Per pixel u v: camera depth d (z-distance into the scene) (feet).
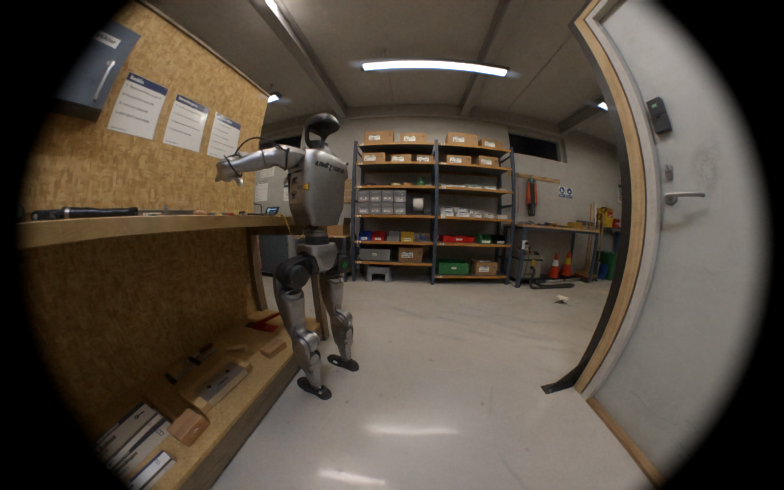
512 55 3.538
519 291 6.424
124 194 0.924
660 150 0.754
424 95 6.978
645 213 1.107
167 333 1.464
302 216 1.874
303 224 1.937
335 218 2.158
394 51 4.206
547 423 1.271
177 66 0.868
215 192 2.482
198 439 0.596
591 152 7.029
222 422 0.922
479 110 7.520
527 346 3.115
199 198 2.165
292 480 0.715
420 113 7.855
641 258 1.189
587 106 4.641
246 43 2.643
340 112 7.540
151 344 1.156
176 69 0.885
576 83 3.669
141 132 0.898
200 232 2.260
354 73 5.385
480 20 2.419
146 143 1.033
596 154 6.989
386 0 2.045
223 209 2.724
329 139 8.444
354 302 5.725
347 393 2.202
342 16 2.524
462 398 2.073
